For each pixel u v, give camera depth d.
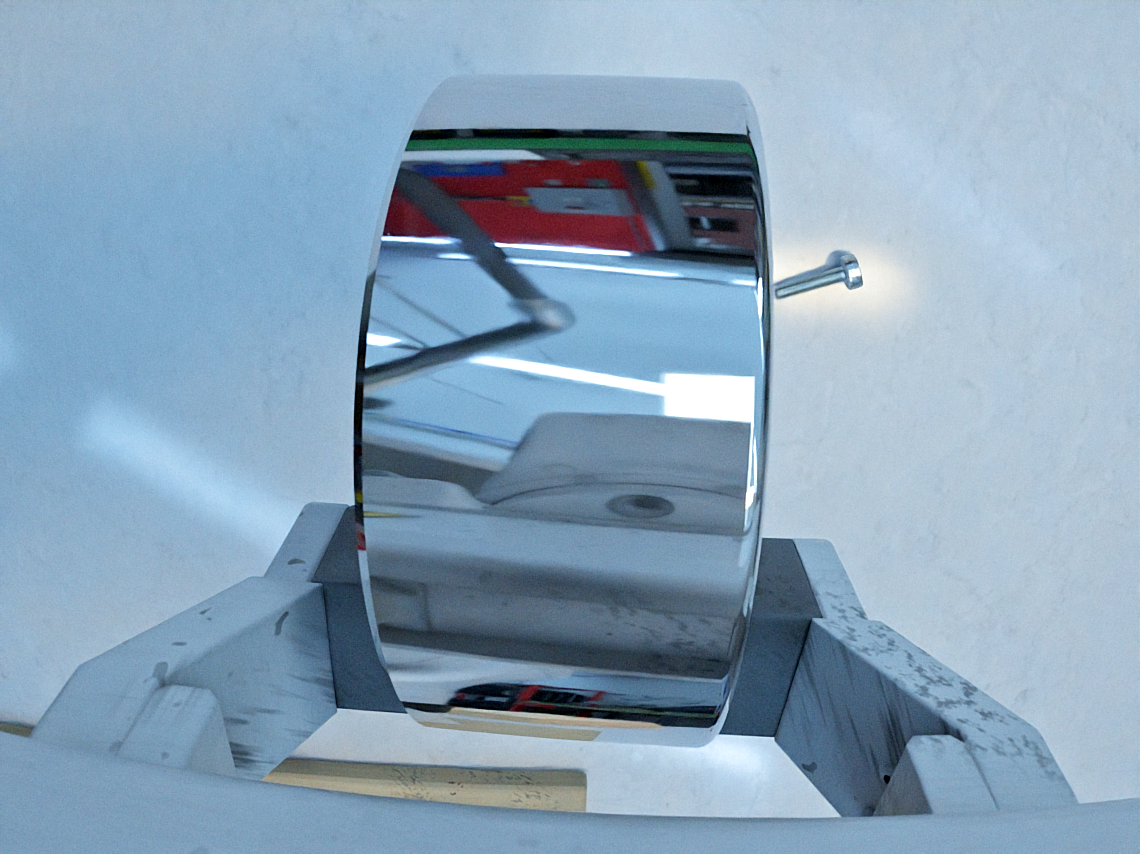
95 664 0.060
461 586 0.058
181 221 0.260
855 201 0.262
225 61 0.243
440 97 0.066
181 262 0.264
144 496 0.292
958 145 0.255
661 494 0.054
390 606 0.059
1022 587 0.311
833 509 0.298
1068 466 0.294
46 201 0.255
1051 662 0.325
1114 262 0.268
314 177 0.256
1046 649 0.322
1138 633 0.322
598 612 0.057
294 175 0.256
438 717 0.070
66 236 0.260
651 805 0.343
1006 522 0.301
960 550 0.305
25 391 0.278
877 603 0.312
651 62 0.247
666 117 0.062
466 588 0.058
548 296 0.055
